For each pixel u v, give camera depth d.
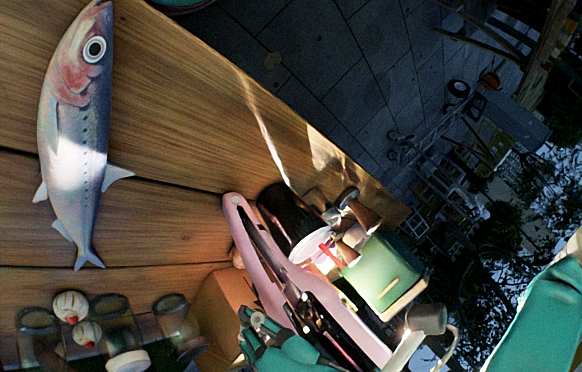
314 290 0.190
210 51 0.125
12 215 0.051
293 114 0.233
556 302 0.113
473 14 1.129
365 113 1.723
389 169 2.979
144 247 0.191
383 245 0.929
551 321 0.103
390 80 1.608
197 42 0.113
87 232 0.113
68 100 0.051
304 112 1.292
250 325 0.149
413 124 2.485
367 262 0.943
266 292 0.178
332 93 1.328
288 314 0.166
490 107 3.212
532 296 0.126
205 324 0.318
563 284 0.119
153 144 0.139
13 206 0.051
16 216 0.055
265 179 0.277
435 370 0.094
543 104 12.600
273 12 0.712
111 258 0.159
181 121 0.147
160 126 0.135
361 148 2.085
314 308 0.182
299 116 0.243
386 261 0.916
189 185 0.195
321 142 0.304
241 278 0.354
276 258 0.209
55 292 0.106
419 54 1.576
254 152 0.233
